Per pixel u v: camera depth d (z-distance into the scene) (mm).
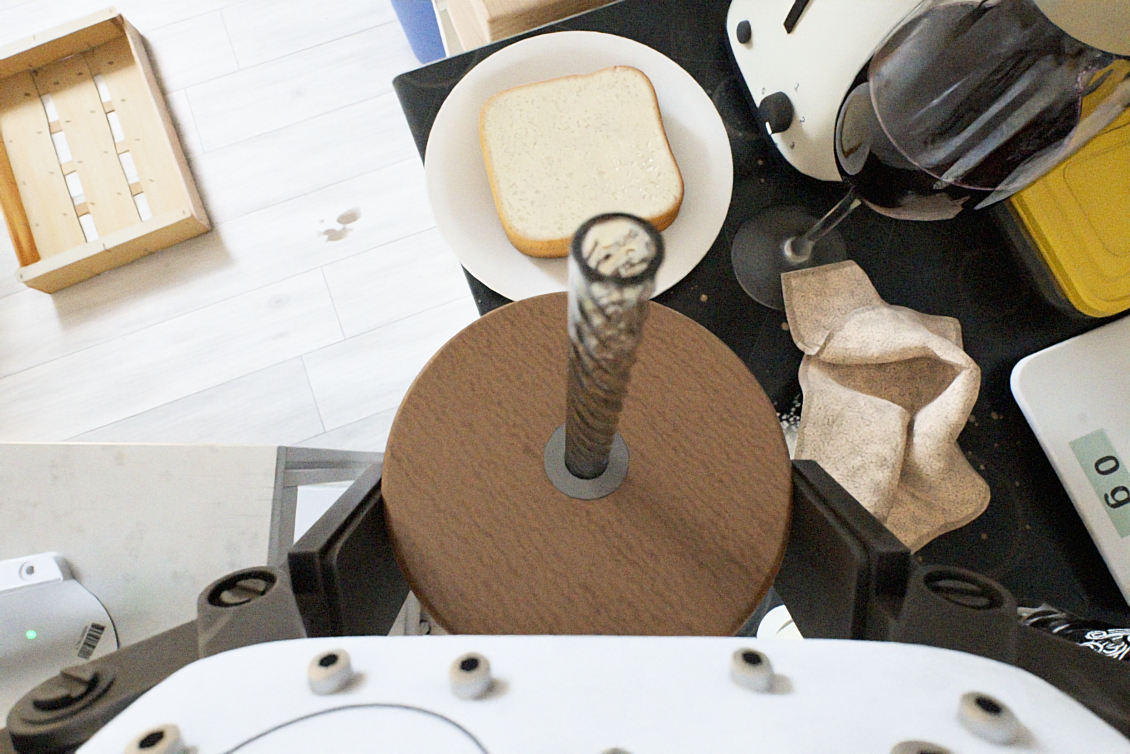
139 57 1352
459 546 108
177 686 57
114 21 1357
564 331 128
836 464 318
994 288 366
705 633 101
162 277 1314
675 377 122
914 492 328
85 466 515
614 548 107
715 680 54
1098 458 330
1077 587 335
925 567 84
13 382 1271
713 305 364
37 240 1321
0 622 425
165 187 1344
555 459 115
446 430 118
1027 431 351
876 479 307
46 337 1288
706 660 57
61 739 68
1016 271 368
